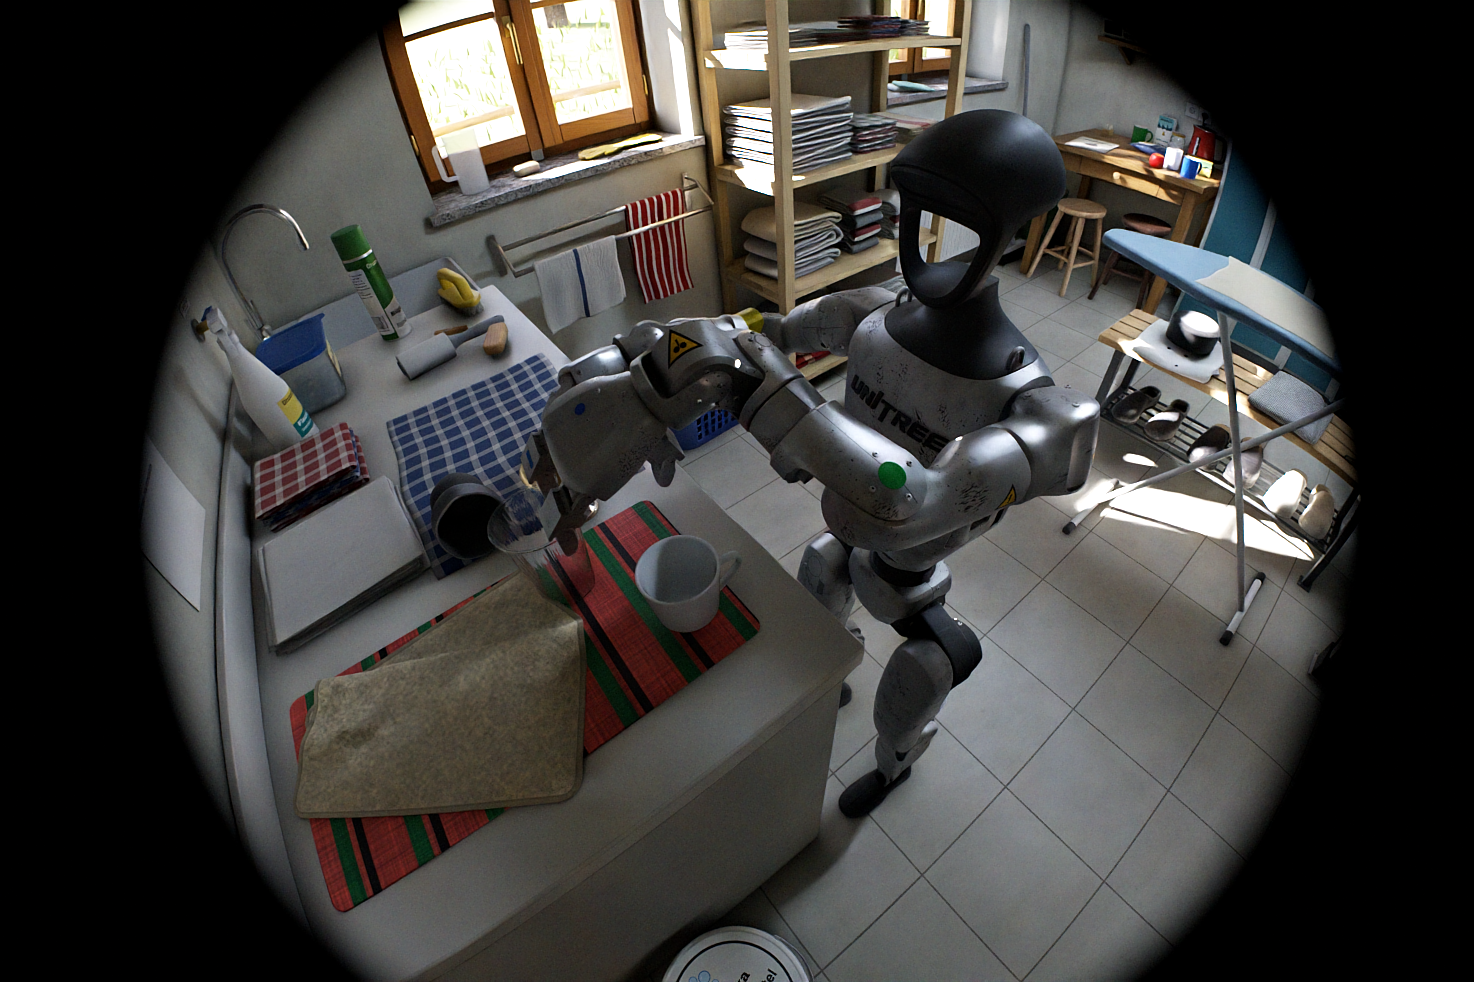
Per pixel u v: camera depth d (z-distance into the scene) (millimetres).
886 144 1832
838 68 1899
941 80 2432
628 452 370
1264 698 1274
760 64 1397
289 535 675
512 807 453
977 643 756
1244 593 1414
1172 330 1592
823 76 1885
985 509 385
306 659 568
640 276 1848
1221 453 1352
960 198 361
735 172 1738
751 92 1766
